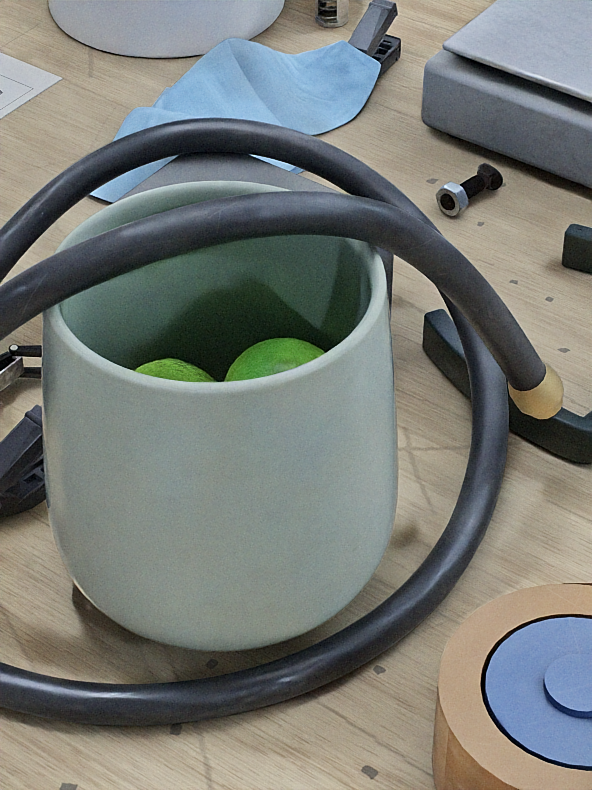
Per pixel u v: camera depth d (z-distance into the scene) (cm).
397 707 75.0
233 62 106.9
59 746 73.5
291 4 118.5
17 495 83.0
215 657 77.0
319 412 67.5
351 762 72.9
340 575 73.2
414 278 96.6
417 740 73.7
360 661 75.6
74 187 90.8
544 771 65.9
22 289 67.7
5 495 82.0
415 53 113.8
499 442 83.2
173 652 77.2
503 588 79.9
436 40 115.0
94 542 72.0
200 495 68.2
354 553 73.2
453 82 103.0
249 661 76.8
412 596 77.3
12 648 77.4
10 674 74.0
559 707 67.9
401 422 88.1
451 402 89.1
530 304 94.9
